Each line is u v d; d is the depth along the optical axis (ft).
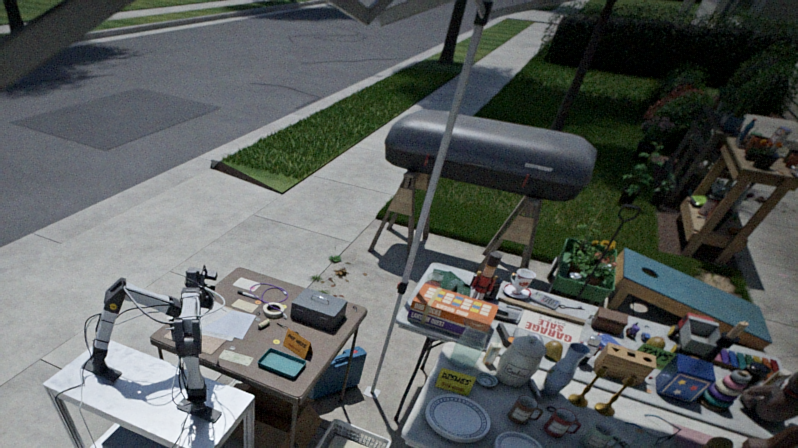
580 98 29.633
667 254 14.569
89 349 6.411
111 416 6.073
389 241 14.829
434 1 2.538
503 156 11.055
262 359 6.722
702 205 15.450
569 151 10.608
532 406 5.882
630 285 11.860
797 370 11.016
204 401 5.944
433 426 5.740
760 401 6.105
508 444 5.626
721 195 16.495
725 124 15.783
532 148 10.816
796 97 27.699
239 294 7.948
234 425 6.138
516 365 6.156
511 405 6.193
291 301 7.868
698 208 15.535
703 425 6.082
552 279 13.572
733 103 16.152
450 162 11.668
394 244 14.698
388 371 10.351
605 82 33.302
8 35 1.076
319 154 19.930
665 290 11.774
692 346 6.759
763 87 14.909
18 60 1.101
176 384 6.503
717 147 18.399
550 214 16.363
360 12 2.601
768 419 6.087
